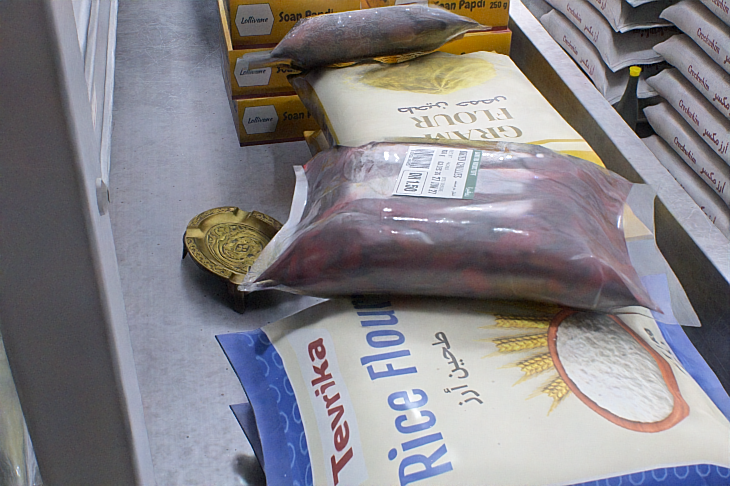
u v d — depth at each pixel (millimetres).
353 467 389
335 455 398
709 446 395
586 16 2106
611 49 1989
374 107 618
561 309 458
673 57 1817
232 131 818
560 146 583
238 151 790
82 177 196
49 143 189
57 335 218
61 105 185
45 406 230
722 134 1672
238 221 672
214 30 995
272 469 419
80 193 197
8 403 365
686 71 1777
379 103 621
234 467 514
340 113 628
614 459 384
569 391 412
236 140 805
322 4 731
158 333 602
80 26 254
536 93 641
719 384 465
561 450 387
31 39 176
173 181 750
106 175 248
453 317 452
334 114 634
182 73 910
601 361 428
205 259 627
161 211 715
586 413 402
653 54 2011
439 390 411
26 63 179
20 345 218
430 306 458
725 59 1640
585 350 434
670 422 400
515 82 652
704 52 1742
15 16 173
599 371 423
